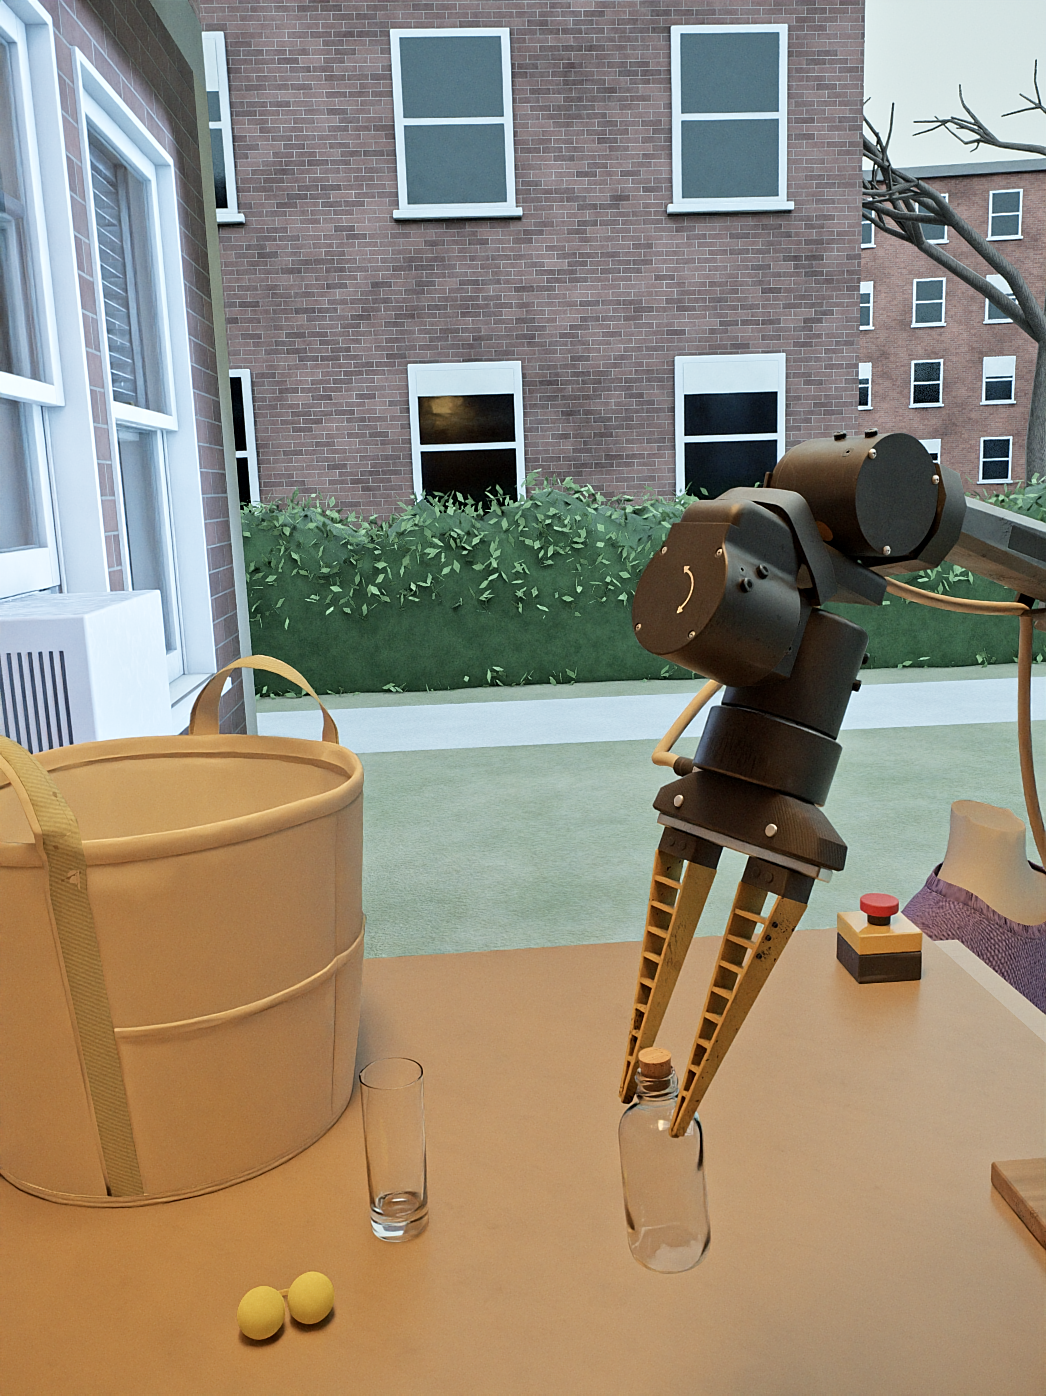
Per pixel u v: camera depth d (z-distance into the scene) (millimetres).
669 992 545
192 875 807
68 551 2345
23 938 804
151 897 800
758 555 491
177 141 3237
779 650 494
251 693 3981
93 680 1786
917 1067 1021
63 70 2270
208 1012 837
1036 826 665
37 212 2183
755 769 505
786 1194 846
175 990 822
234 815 1133
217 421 3614
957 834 1789
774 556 496
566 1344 706
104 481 2414
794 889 496
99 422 2398
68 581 2356
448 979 1239
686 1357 692
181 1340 721
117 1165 847
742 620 478
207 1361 703
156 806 1125
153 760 1122
